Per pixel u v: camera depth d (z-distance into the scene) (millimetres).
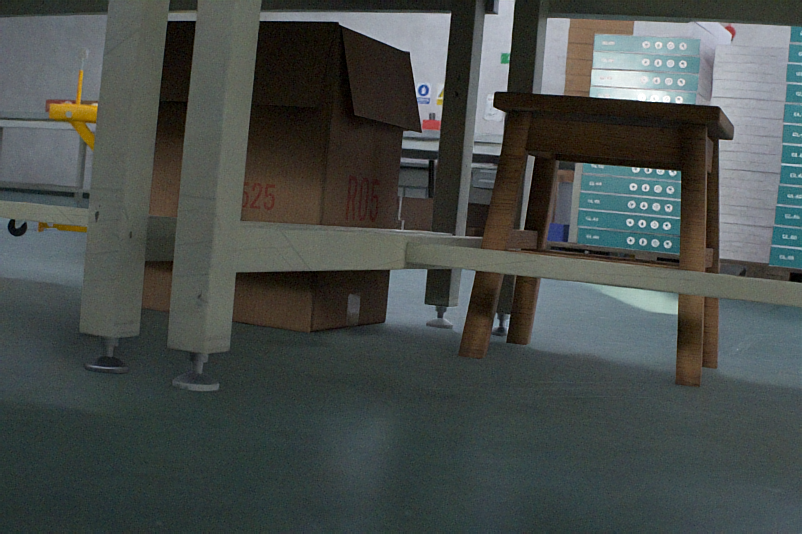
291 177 1851
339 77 1835
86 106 3926
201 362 1220
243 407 1137
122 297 1255
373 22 13727
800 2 1890
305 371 1423
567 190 7514
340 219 1895
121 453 883
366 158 1962
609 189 5453
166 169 1945
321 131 1829
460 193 2112
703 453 1102
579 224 5510
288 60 1831
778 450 1146
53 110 3909
